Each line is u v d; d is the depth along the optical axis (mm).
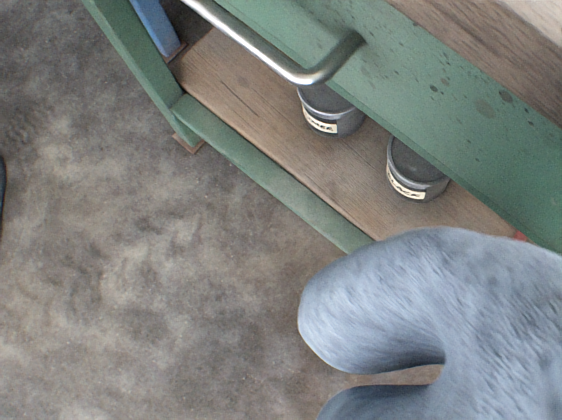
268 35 336
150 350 885
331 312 207
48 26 999
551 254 84
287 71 249
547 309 66
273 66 250
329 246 980
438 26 174
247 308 930
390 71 270
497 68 173
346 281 182
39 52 982
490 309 78
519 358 67
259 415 888
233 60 850
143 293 906
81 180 936
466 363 88
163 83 780
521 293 73
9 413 818
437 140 301
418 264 120
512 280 77
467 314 88
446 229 120
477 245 99
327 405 248
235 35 250
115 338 880
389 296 140
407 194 803
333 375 924
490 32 161
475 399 77
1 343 844
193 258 936
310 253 971
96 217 925
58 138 948
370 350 226
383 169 843
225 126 841
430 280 111
